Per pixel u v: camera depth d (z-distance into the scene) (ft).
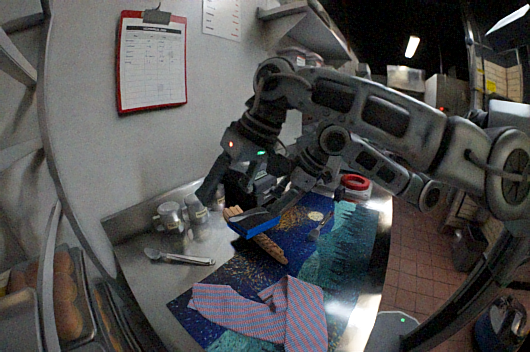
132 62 1.183
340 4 5.810
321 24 2.316
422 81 9.132
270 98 0.698
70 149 0.984
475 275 0.651
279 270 1.270
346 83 0.506
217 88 2.138
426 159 0.375
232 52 2.149
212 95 2.108
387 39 11.130
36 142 0.580
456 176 0.304
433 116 0.341
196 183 2.131
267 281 1.173
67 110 0.885
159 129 1.683
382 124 0.480
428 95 8.624
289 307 0.909
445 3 2.800
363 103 0.484
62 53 0.663
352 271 1.163
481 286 0.486
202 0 1.516
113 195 1.399
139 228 1.604
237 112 2.517
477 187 0.249
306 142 4.497
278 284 1.115
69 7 0.485
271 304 0.963
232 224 1.622
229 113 2.404
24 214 0.600
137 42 1.141
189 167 2.094
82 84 0.933
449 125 0.318
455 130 0.290
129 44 1.090
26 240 0.583
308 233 1.601
